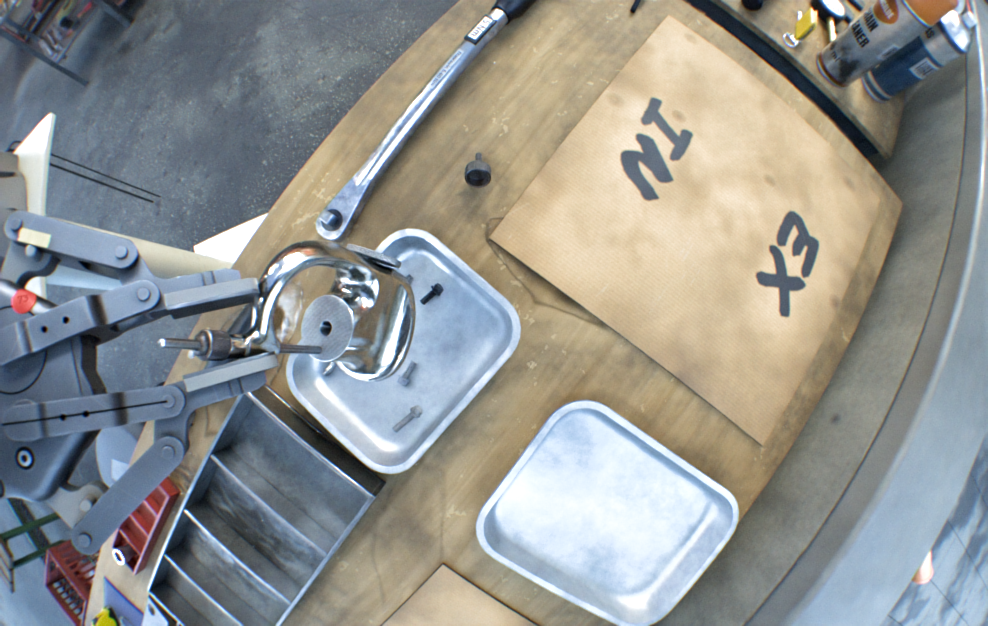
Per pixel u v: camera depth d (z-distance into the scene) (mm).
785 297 310
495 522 300
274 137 1134
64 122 1146
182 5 1165
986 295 215
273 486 303
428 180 317
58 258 91
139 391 101
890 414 243
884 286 329
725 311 310
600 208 312
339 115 1137
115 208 1126
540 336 312
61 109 1149
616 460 306
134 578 300
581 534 303
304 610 302
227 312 312
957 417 210
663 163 314
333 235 298
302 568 300
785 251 312
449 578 300
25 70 1170
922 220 305
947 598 1058
